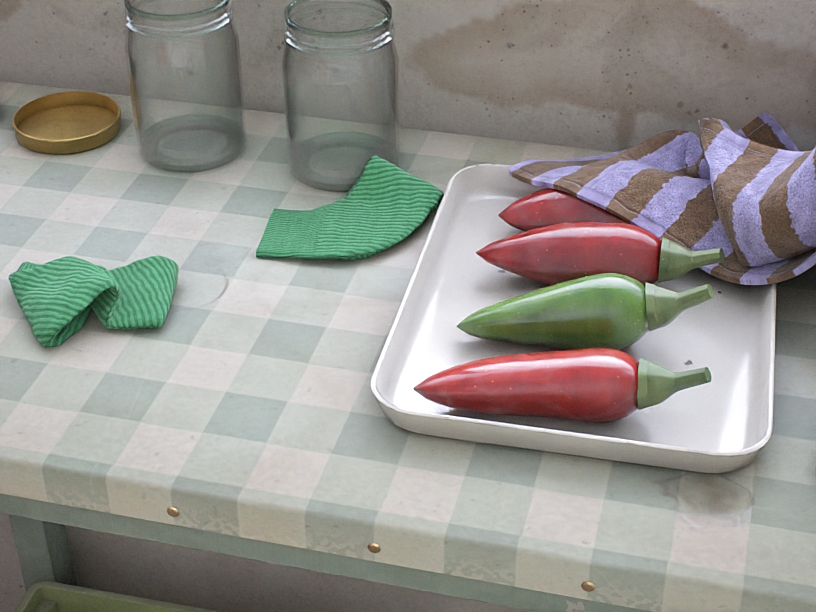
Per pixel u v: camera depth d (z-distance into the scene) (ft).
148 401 2.900
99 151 3.751
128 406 2.887
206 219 3.471
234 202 3.535
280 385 2.939
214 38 3.885
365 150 3.745
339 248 3.302
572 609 2.790
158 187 3.597
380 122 3.901
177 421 2.847
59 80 4.089
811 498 2.653
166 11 3.876
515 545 2.559
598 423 2.818
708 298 2.916
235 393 2.919
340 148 3.755
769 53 3.516
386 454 2.762
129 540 5.123
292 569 4.993
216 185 3.603
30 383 2.951
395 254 3.338
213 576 5.118
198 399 2.904
